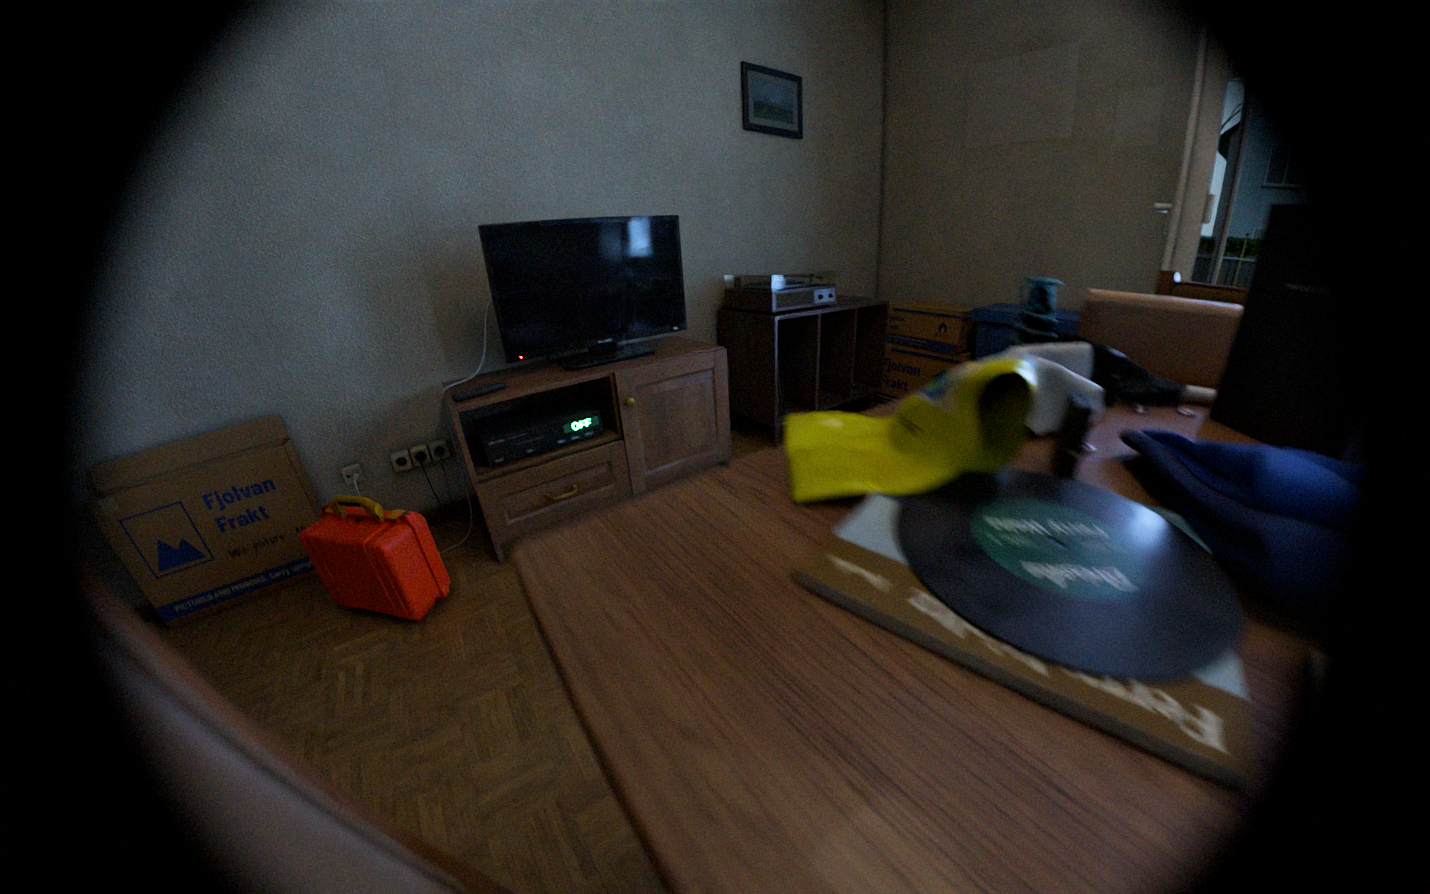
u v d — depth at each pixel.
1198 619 0.150
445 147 1.296
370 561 1.063
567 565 0.235
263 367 1.187
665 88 1.643
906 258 2.593
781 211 2.190
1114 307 0.481
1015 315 1.816
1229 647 0.135
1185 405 0.400
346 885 0.084
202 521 1.106
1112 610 0.163
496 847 0.664
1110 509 0.229
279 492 1.229
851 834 0.112
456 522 1.668
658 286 1.628
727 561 0.231
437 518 1.669
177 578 1.092
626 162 1.666
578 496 1.505
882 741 0.137
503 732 0.873
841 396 2.340
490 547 1.507
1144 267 1.620
